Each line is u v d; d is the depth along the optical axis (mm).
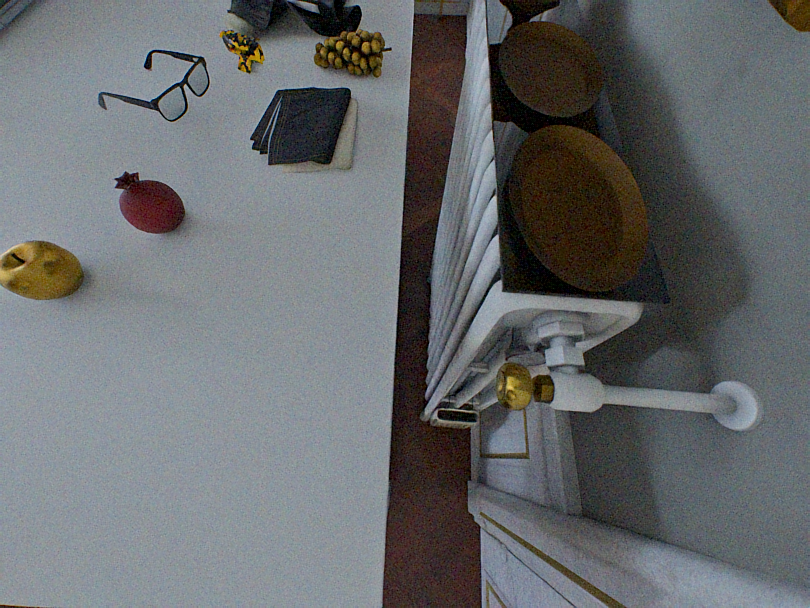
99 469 302
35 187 459
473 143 484
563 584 484
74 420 322
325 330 361
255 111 530
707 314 295
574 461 496
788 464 225
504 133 359
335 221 429
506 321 312
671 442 323
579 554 425
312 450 308
